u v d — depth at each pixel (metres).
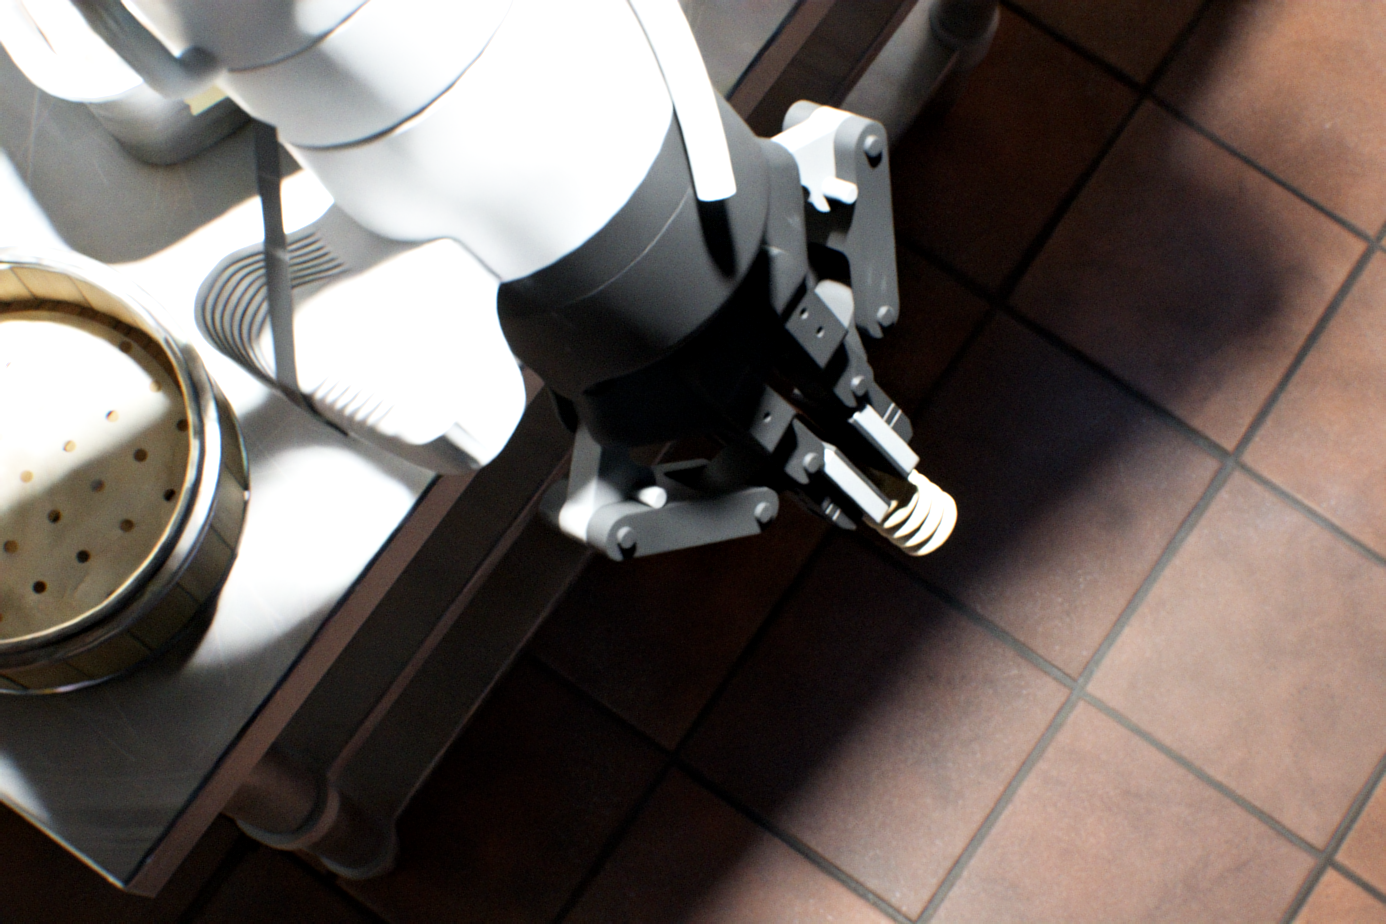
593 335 0.470
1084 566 1.566
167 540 0.642
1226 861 1.520
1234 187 1.638
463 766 1.517
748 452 0.557
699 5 0.757
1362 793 1.538
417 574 1.091
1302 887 1.521
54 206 0.731
